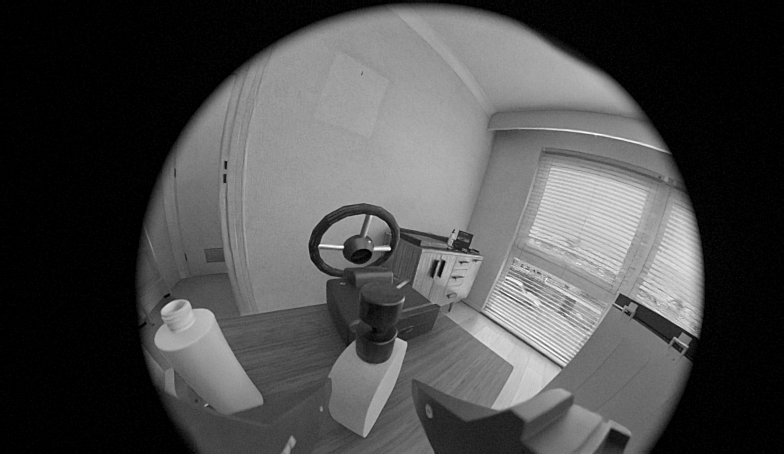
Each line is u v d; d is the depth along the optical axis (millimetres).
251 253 620
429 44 462
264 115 340
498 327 1676
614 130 454
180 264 646
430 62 568
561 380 630
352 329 209
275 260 736
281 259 760
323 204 789
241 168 392
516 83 646
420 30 361
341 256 1036
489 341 1394
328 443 119
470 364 300
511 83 666
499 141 1362
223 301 782
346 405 102
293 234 751
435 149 1054
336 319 272
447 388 237
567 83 423
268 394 136
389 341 112
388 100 642
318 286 1013
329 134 593
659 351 204
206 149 470
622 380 307
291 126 452
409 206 1203
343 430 139
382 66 475
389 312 98
